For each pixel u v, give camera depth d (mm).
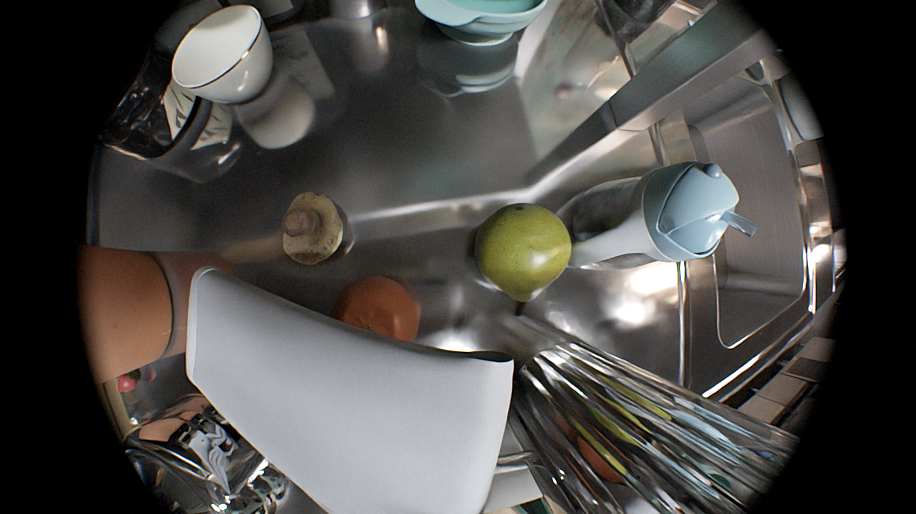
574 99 235
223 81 137
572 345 220
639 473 79
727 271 522
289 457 100
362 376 91
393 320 163
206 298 133
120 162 168
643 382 132
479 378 81
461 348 218
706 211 114
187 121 182
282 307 114
